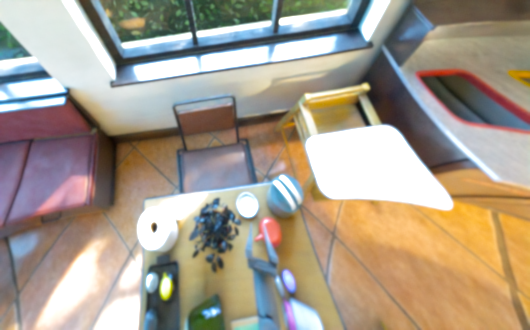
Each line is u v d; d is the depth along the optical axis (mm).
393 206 1875
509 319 1734
